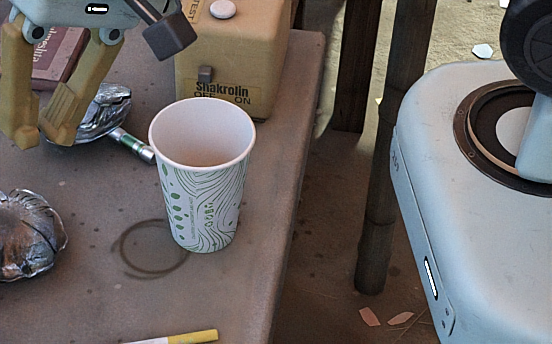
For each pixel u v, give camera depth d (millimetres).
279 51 873
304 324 1758
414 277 1843
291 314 1773
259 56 831
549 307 559
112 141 868
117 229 795
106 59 708
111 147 862
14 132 691
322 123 2138
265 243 791
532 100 687
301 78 939
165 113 738
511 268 579
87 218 803
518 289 568
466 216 607
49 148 859
